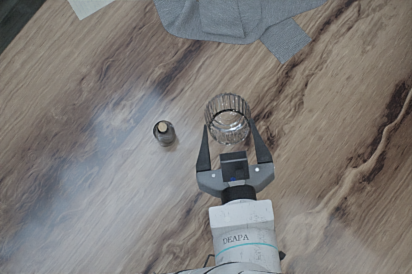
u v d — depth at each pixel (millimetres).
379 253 1334
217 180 1160
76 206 1353
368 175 1361
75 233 1344
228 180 1110
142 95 1391
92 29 1416
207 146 1207
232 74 1397
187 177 1362
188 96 1390
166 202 1354
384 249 1335
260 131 1377
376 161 1365
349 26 1414
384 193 1354
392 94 1389
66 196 1357
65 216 1350
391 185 1357
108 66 1402
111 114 1385
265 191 1357
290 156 1368
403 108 1383
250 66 1400
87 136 1377
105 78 1397
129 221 1348
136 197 1356
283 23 1413
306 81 1394
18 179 1363
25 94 1393
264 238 1075
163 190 1358
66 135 1378
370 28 1413
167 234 1343
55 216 1350
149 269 1332
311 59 1402
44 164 1368
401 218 1346
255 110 1384
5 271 1332
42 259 1336
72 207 1353
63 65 1403
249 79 1395
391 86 1391
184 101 1388
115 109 1386
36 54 1407
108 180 1362
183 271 1010
